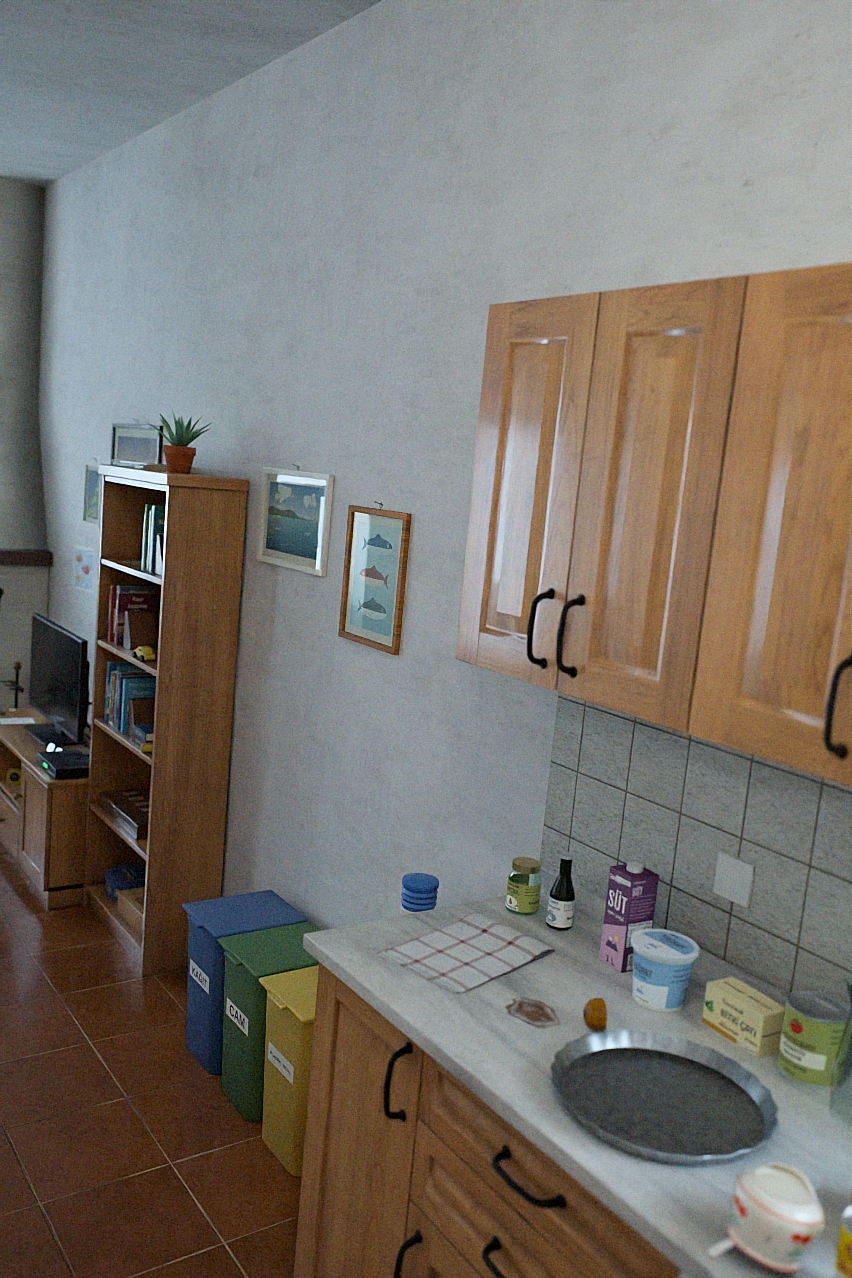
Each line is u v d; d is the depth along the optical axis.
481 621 2.127
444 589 2.787
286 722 3.505
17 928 4.067
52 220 5.491
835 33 1.847
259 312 3.623
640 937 2.002
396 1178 1.942
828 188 1.861
